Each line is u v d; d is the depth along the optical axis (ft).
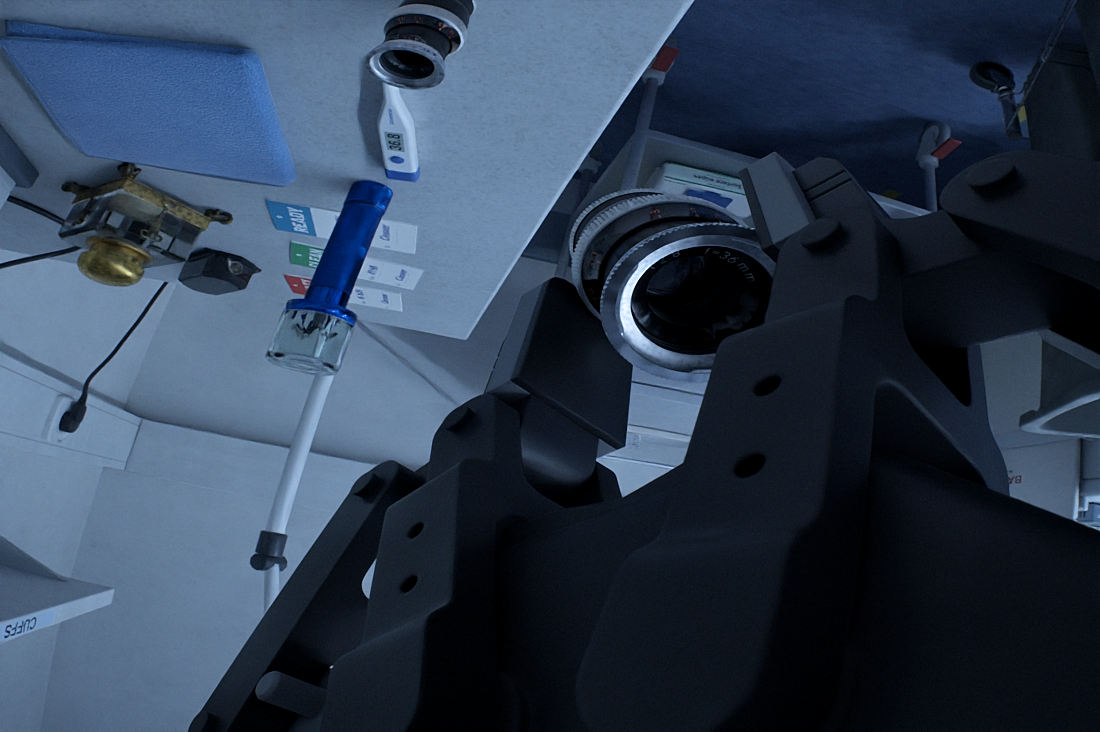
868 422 0.167
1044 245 0.174
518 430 0.323
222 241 2.017
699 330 0.381
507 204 1.563
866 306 0.196
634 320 0.368
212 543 4.408
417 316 2.511
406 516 0.256
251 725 0.251
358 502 0.342
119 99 1.187
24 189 1.769
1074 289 0.211
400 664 0.170
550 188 1.463
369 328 5.119
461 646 0.181
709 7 4.008
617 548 0.199
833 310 0.187
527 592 0.209
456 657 0.176
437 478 0.266
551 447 0.338
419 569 0.220
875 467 0.165
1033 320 0.227
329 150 1.409
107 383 4.114
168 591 4.232
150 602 4.177
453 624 0.187
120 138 1.348
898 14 3.744
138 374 4.613
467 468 0.264
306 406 3.745
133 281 1.689
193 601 4.255
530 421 0.338
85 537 4.194
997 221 0.193
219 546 4.414
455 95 1.167
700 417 0.189
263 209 1.750
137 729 3.862
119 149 1.399
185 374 4.698
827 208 0.303
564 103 1.153
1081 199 0.174
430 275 2.080
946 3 3.555
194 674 4.095
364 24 0.992
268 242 1.980
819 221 0.254
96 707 3.839
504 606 0.210
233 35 1.037
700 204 0.399
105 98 1.186
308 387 4.888
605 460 5.241
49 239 2.190
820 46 4.189
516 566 0.223
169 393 4.632
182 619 4.197
